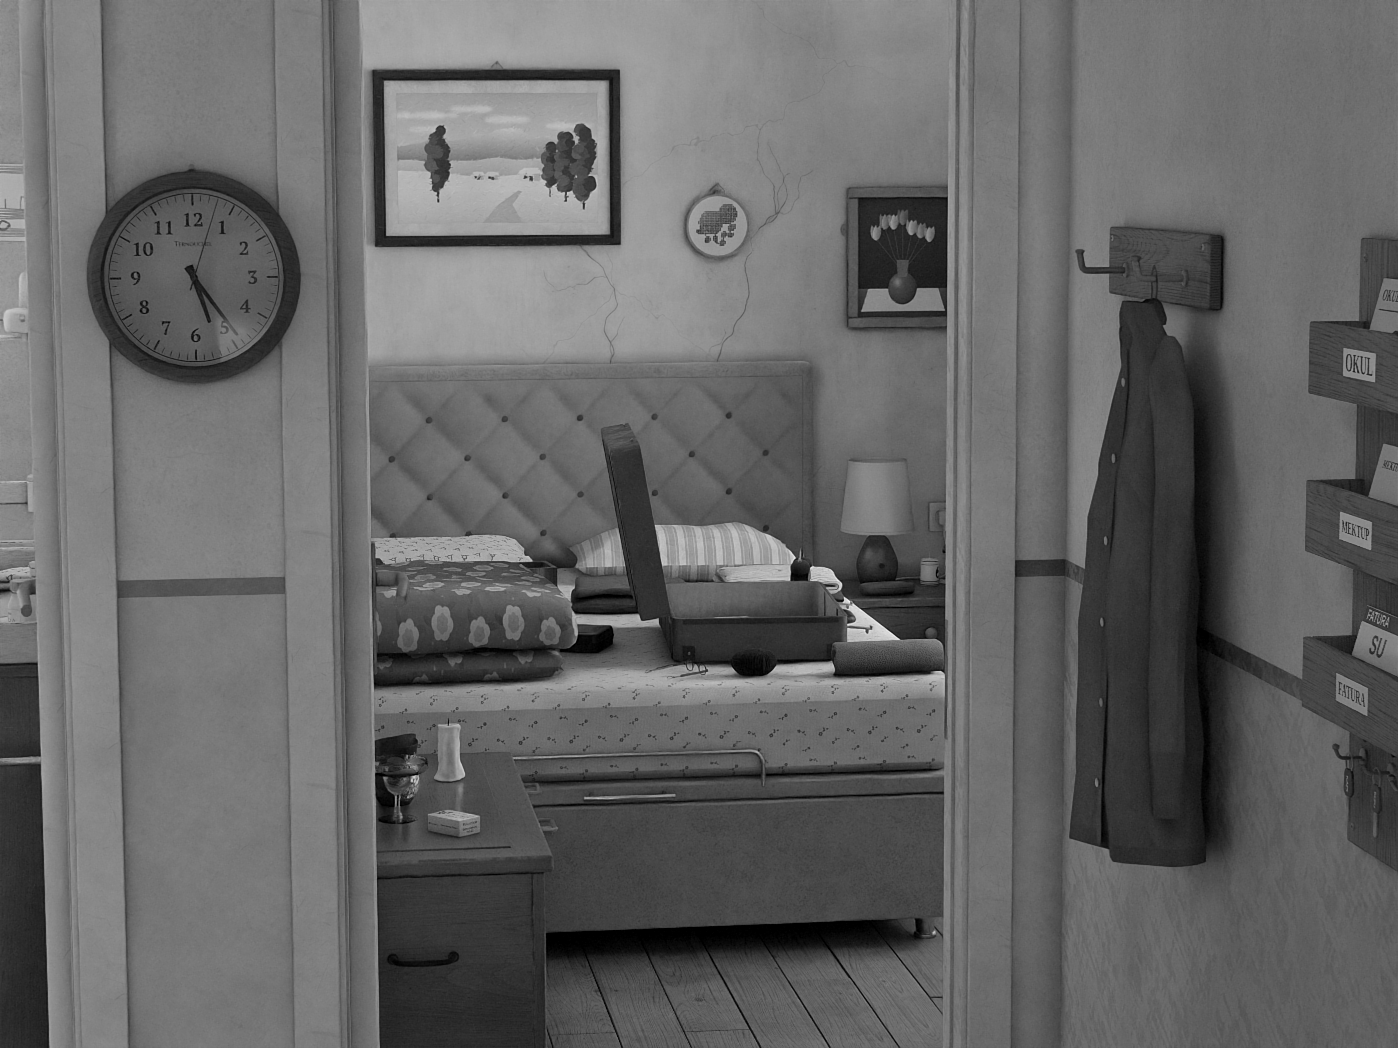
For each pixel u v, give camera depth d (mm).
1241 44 3569
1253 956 3594
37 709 5359
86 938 4275
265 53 4172
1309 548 3156
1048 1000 4489
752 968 6564
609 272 8586
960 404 4394
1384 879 3161
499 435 8500
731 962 6613
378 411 8443
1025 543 4402
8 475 8424
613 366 8542
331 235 4211
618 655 7028
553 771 6597
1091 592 3812
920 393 8750
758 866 6673
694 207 8580
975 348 4350
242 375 4219
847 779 6681
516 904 5529
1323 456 3319
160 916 4293
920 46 8631
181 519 4231
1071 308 4351
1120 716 3701
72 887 4269
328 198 4205
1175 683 3616
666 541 8192
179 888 4292
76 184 4150
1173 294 3790
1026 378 4373
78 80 4134
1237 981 3656
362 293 4353
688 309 8629
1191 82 3765
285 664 4275
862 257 8668
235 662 4265
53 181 4151
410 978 5519
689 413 8560
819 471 8737
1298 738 3419
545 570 7522
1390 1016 3152
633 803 6630
